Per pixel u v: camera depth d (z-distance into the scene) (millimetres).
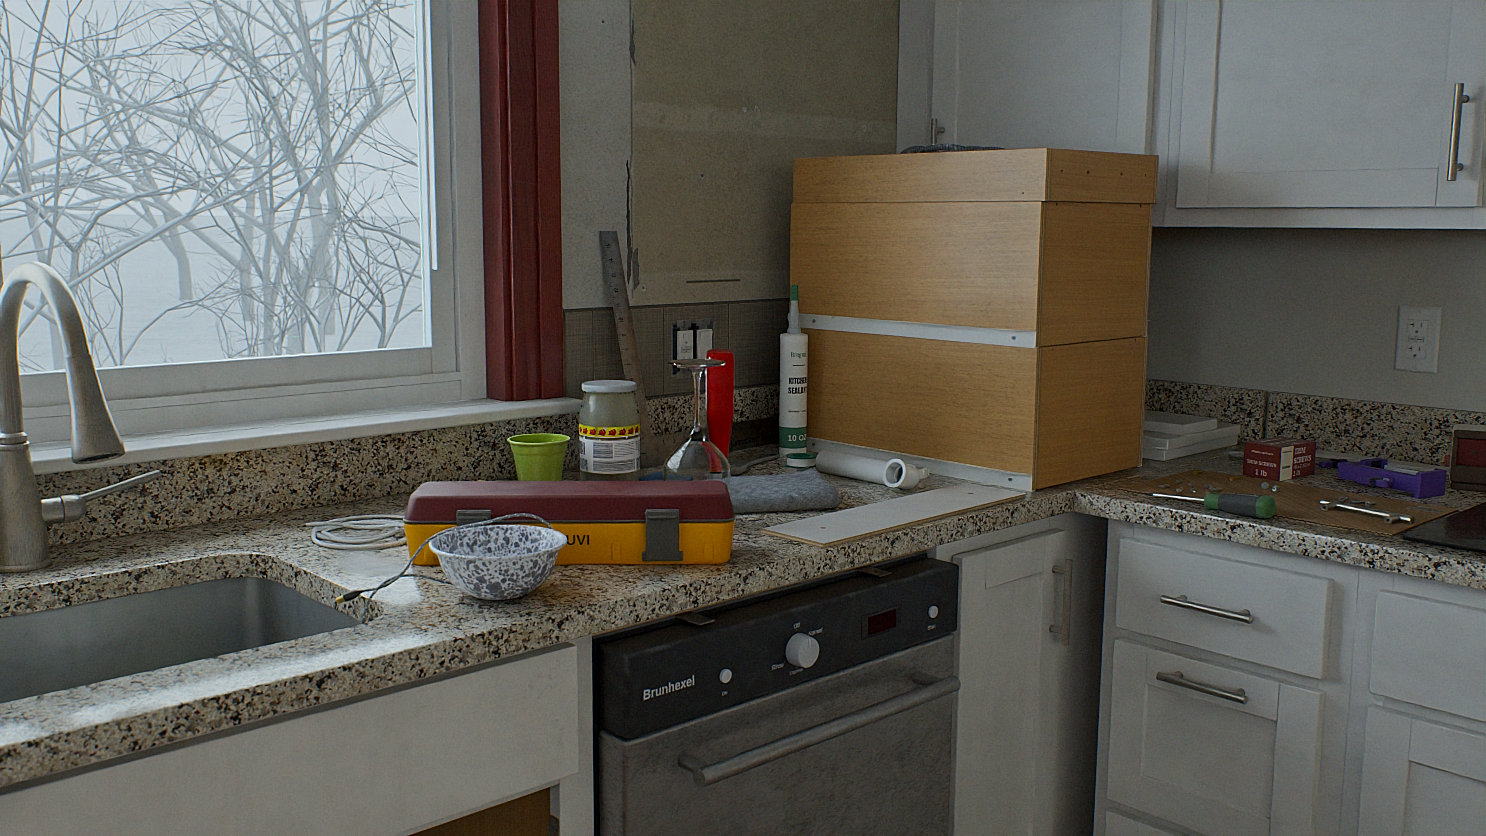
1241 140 2144
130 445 1703
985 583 1963
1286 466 2136
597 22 2166
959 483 2101
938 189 2119
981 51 2502
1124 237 2148
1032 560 2007
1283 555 1838
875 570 1778
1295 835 1844
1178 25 2220
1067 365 2070
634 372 2225
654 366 2320
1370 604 1756
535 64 2077
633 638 1502
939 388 2157
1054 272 2025
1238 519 1856
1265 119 2112
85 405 1376
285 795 1221
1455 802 1686
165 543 1689
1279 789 1855
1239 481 2106
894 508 1887
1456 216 1931
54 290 1404
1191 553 1921
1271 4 2087
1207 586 1906
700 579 1533
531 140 2093
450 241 2098
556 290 2148
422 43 2030
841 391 2320
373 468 1959
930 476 2157
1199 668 1928
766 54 2428
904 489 2052
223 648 1655
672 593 1502
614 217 2234
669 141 2296
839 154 2589
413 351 2075
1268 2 2090
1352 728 1790
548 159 2109
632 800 1477
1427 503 1968
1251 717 1884
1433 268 2245
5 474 1542
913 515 1842
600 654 1478
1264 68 2105
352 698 1272
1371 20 1979
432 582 1514
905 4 2644
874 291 2242
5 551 1545
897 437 2234
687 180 2334
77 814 1096
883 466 2075
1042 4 2394
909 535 1782
